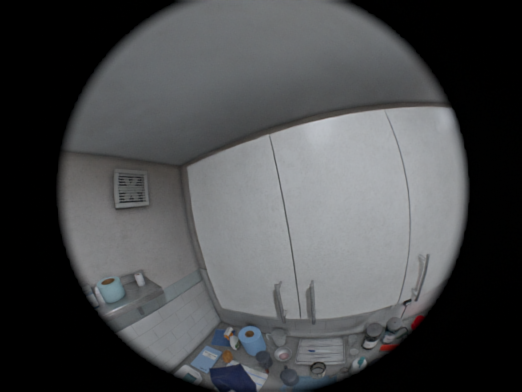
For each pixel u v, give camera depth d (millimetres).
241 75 300
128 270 405
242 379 265
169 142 552
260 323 685
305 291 314
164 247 662
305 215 319
